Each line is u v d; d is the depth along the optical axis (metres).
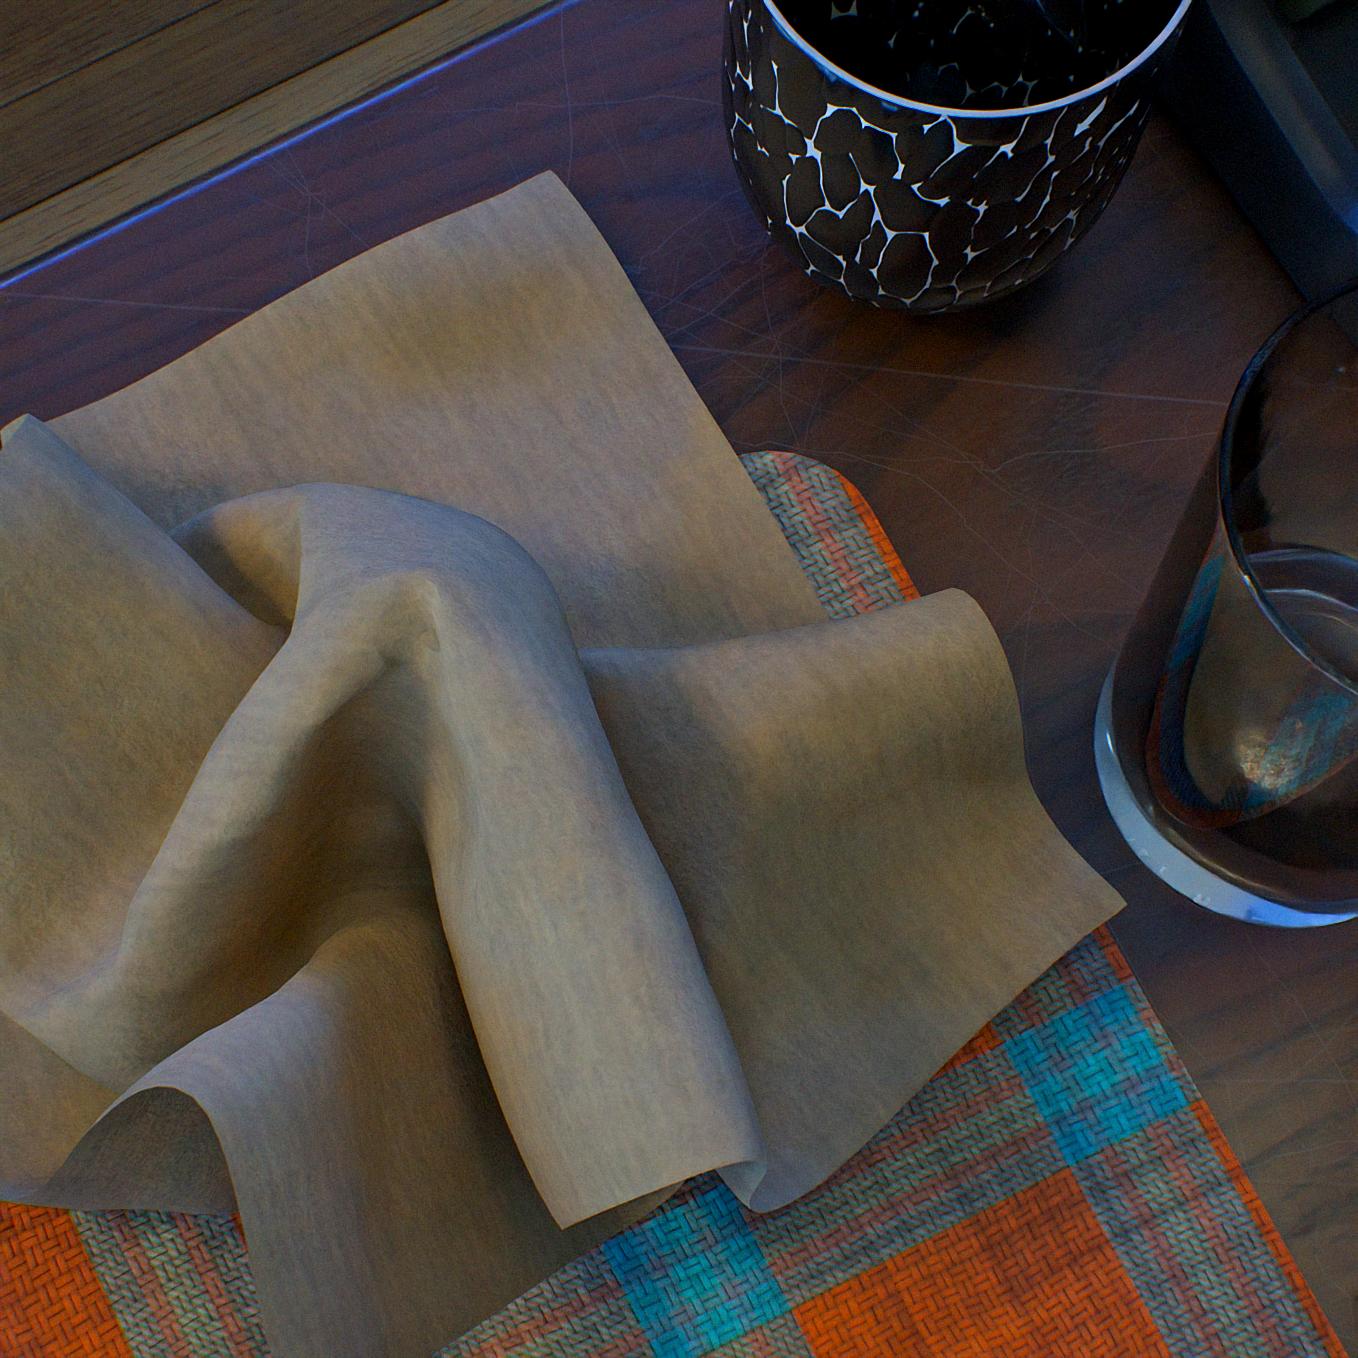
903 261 0.506
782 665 0.482
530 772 0.446
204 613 0.494
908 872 0.499
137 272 0.555
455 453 0.544
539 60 0.571
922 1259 0.503
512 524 0.537
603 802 0.446
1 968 0.485
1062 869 0.508
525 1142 0.459
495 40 0.572
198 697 0.496
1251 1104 0.515
